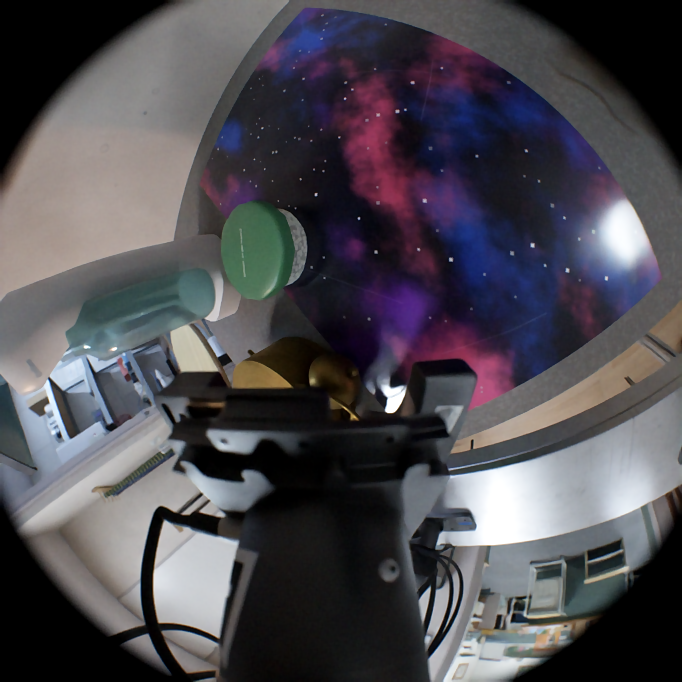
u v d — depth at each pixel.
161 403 0.056
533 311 0.107
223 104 0.144
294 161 0.143
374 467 0.051
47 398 0.729
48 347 0.078
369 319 0.168
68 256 0.136
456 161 0.096
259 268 0.152
